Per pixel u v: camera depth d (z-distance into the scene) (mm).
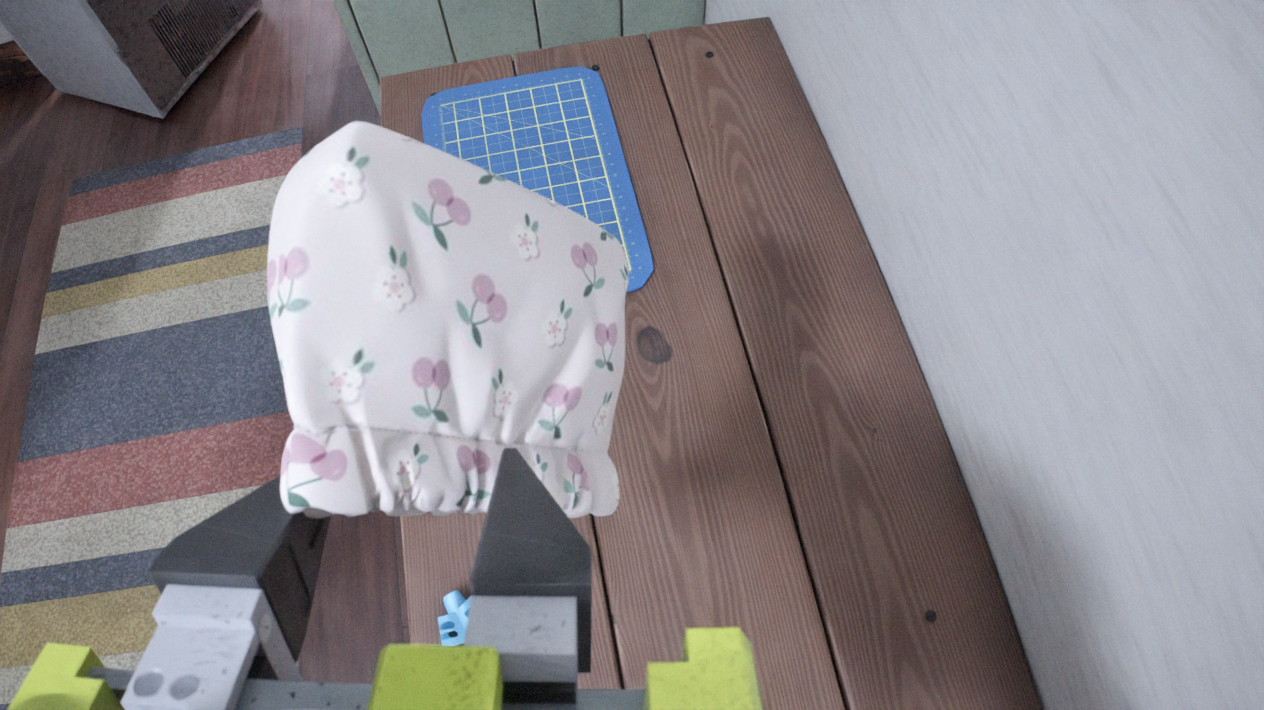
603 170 653
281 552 163
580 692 155
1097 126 324
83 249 1663
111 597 1296
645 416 552
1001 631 473
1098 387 360
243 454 1417
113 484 1396
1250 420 264
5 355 1545
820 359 567
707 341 578
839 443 537
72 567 1322
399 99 707
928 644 472
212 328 1548
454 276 200
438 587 501
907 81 497
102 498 1384
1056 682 434
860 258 607
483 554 160
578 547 163
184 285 1601
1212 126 257
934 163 485
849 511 514
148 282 1610
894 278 584
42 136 1854
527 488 188
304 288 176
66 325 1569
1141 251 312
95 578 1312
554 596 154
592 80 704
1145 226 307
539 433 231
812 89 675
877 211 591
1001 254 428
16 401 1491
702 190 643
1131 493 345
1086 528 387
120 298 1594
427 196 197
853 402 551
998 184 416
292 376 176
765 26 736
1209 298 277
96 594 1299
